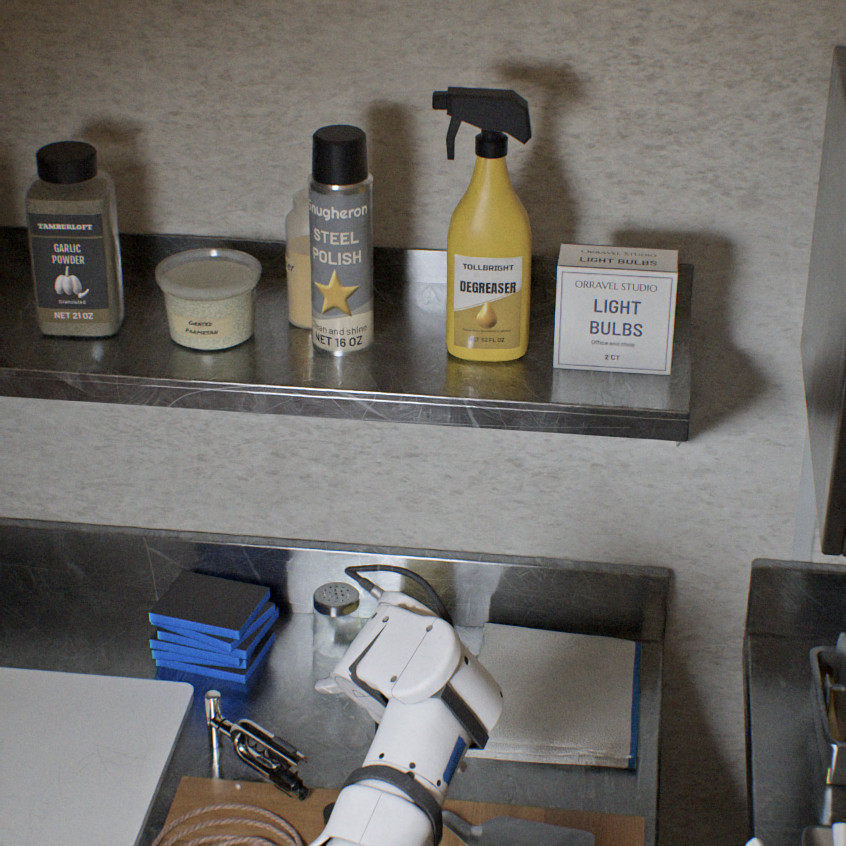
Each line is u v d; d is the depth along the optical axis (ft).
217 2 6.785
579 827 6.741
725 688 7.954
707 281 7.063
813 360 6.530
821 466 6.019
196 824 6.719
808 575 7.519
